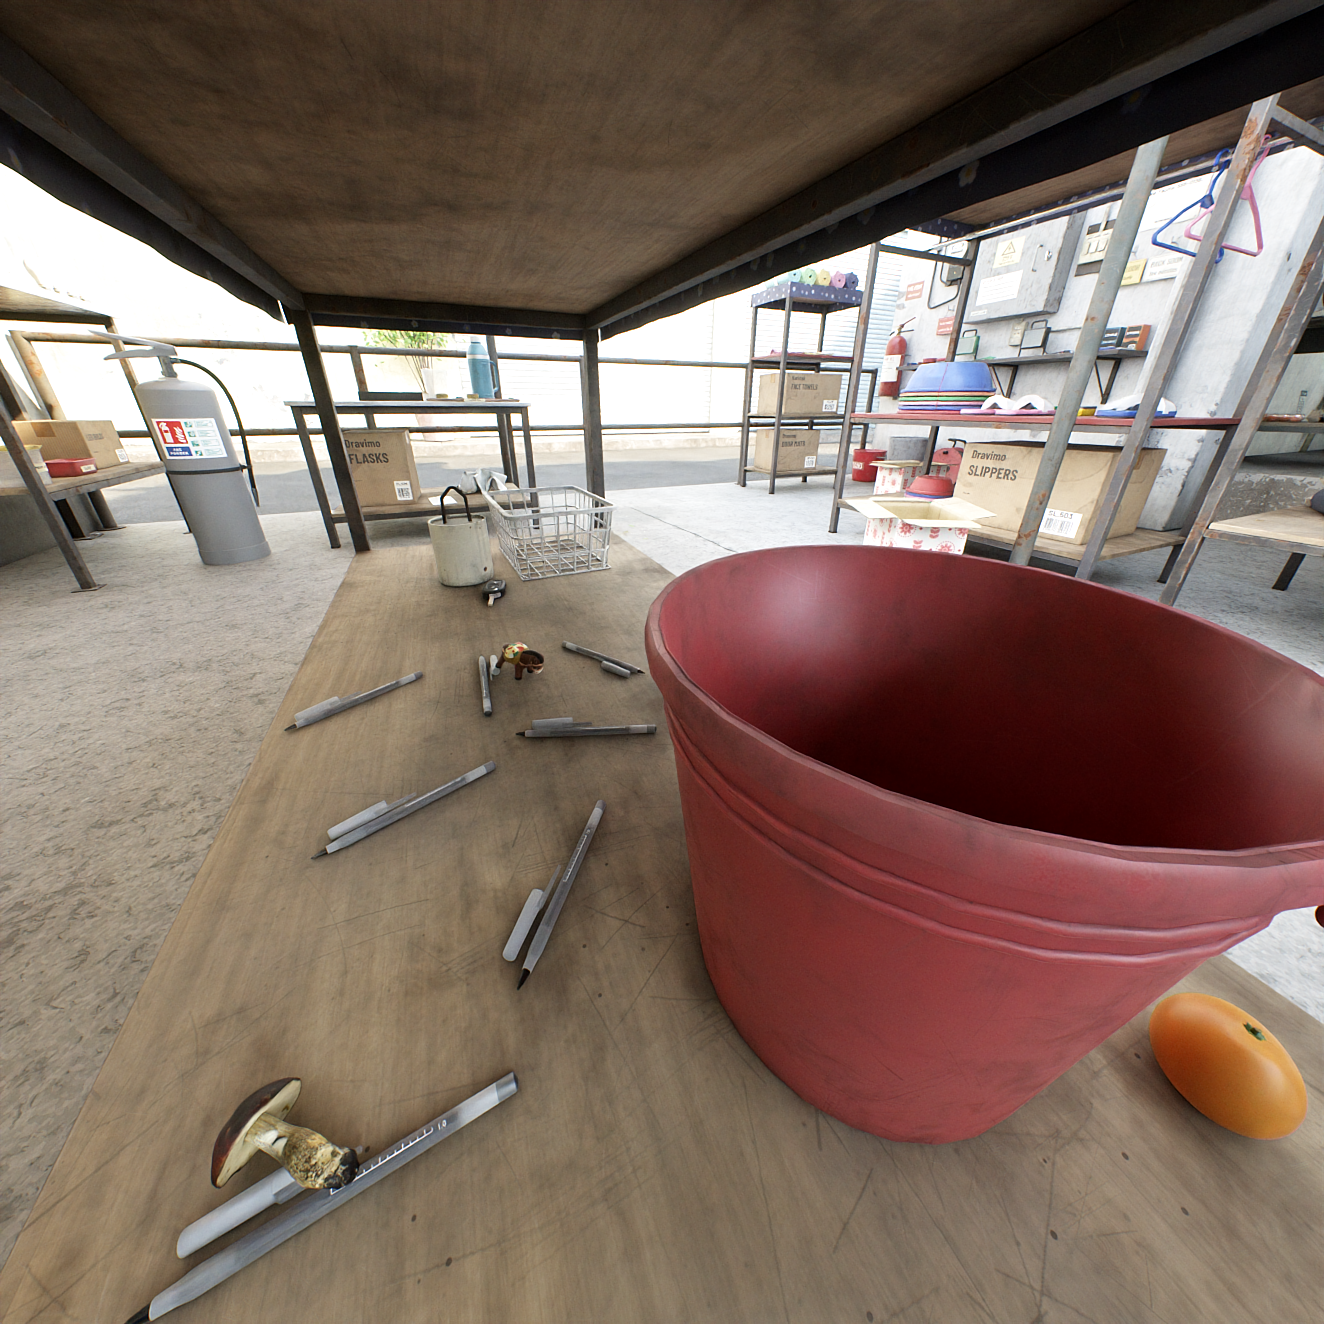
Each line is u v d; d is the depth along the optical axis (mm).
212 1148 217
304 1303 180
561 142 383
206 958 291
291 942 300
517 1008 267
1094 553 1335
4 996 483
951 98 327
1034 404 1566
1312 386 2679
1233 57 251
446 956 292
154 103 335
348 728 498
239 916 315
